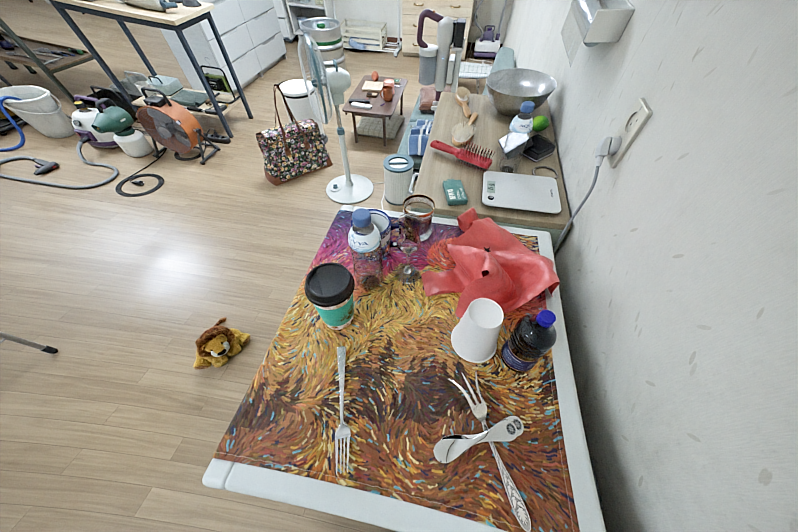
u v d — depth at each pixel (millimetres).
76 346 1549
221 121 2657
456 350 595
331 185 2320
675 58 601
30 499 1210
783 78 410
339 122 1925
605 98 835
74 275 1809
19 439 1323
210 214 2141
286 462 486
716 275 430
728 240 423
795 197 366
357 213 538
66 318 1642
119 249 1932
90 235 2001
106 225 2058
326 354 592
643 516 503
